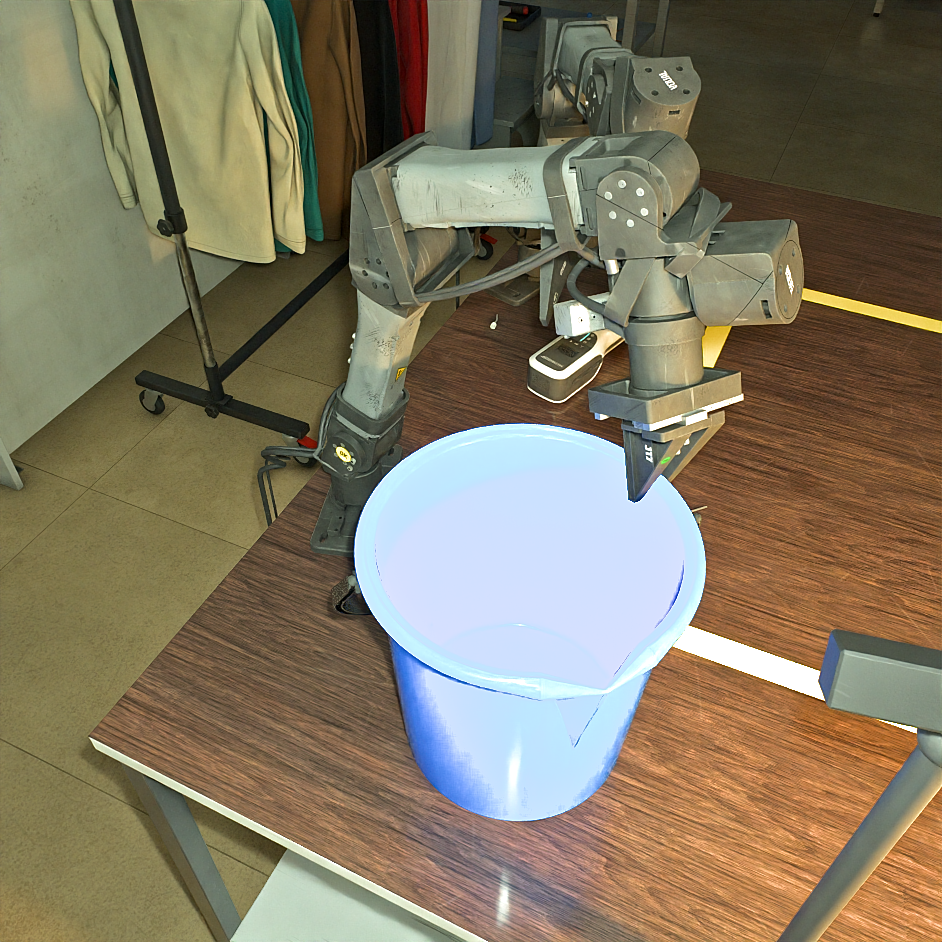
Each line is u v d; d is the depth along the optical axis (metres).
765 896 0.756
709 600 0.983
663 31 3.760
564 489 0.814
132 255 2.298
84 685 1.786
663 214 0.651
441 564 0.853
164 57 1.776
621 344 1.325
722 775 0.835
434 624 0.898
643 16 4.762
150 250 2.353
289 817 0.804
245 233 1.956
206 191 1.939
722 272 0.611
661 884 0.763
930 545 1.043
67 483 2.198
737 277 0.607
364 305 0.830
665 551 0.737
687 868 0.773
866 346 1.325
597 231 0.645
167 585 1.970
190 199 1.988
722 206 0.635
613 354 1.307
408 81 2.190
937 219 1.604
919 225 1.588
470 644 0.930
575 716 0.651
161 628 1.887
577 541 0.846
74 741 1.698
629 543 0.795
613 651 0.881
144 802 0.962
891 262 1.497
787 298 0.617
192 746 0.853
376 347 0.862
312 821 0.801
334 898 1.275
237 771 0.835
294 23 1.668
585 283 1.445
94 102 1.887
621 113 0.808
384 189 0.722
